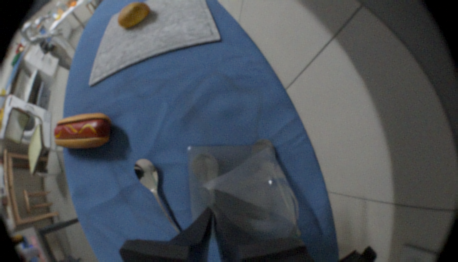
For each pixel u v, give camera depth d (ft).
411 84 0.177
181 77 0.513
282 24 0.703
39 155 1.377
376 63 0.302
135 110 0.474
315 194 0.482
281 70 0.997
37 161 1.335
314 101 0.810
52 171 2.560
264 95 0.530
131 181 0.431
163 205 0.415
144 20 0.547
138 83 0.493
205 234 0.221
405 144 0.269
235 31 0.584
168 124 0.479
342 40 0.405
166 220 0.422
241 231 0.219
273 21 0.757
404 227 0.231
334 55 0.499
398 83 0.237
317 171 0.502
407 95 0.212
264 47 1.041
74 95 0.446
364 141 0.516
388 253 0.289
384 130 0.376
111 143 0.443
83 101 0.451
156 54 0.516
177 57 0.528
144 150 0.455
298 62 0.781
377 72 0.317
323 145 0.875
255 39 1.093
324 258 0.432
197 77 0.519
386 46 0.216
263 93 0.531
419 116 0.177
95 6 3.580
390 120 0.331
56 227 0.892
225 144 0.487
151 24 0.543
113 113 0.462
